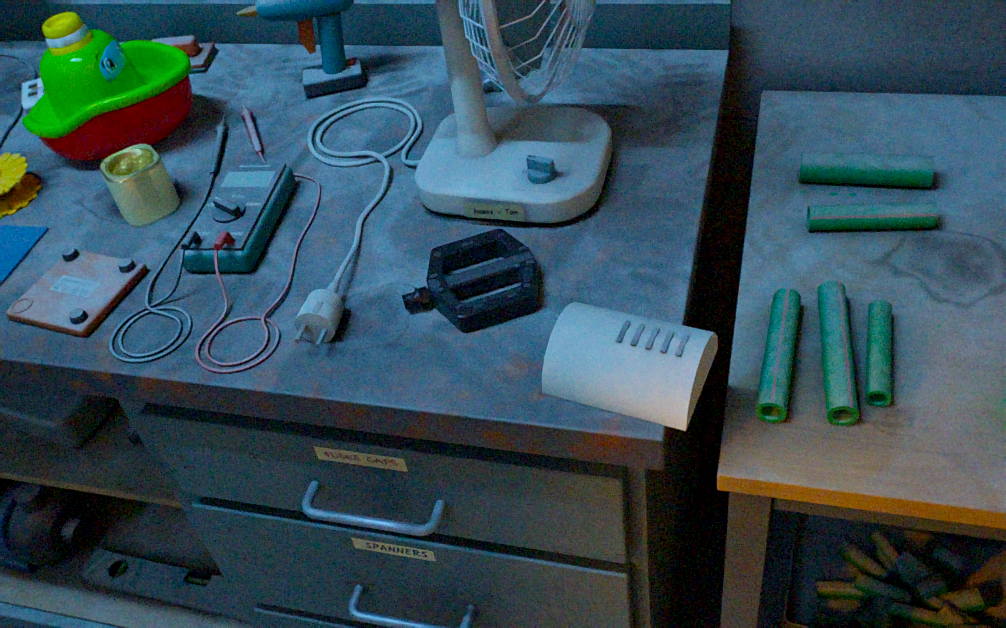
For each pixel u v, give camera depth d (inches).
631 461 29.50
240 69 49.03
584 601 37.20
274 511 39.41
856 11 42.77
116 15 51.93
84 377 34.40
